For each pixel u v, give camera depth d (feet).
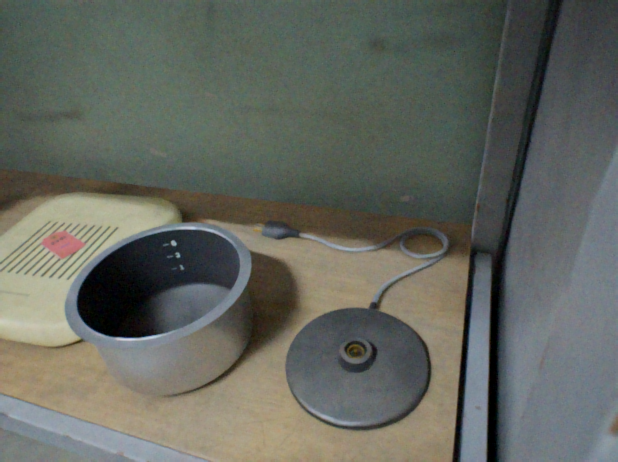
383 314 1.782
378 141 2.331
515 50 1.652
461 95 2.064
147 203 2.463
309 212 2.495
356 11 1.997
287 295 1.984
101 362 1.765
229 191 2.866
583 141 0.989
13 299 1.913
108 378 1.701
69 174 3.267
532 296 1.341
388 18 1.972
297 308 1.916
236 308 1.584
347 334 1.715
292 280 2.060
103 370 1.733
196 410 1.563
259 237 2.345
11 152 3.332
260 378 1.648
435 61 2.014
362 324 1.749
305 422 1.496
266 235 2.300
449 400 1.519
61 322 1.802
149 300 1.977
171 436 1.493
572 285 0.296
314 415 1.472
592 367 0.237
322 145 2.452
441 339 1.726
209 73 2.415
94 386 1.677
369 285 1.994
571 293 0.296
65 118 2.952
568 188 1.070
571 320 0.288
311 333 1.733
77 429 1.541
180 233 1.877
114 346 1.378
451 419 1.464
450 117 2.139
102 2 2.372
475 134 2.148
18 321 1.822
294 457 1.405
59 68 2.724
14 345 1.873
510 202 2.295
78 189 2.919
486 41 1.902
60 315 1.822
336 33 2.081
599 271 0.247
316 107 2.331
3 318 1.840
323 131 2.400
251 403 1.569
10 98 3.006
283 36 2.168
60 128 3.021
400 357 1.612
